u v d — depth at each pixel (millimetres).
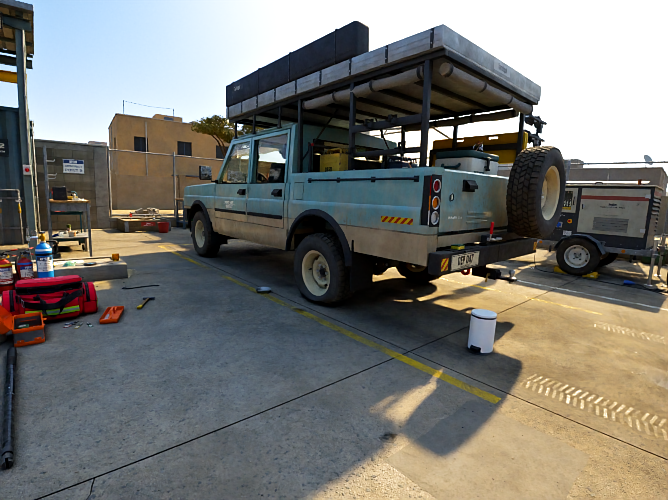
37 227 6347
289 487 1219
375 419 1633
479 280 4727
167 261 5160
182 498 1146
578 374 2129
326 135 3848
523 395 1877
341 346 2440
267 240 4052
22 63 4235
